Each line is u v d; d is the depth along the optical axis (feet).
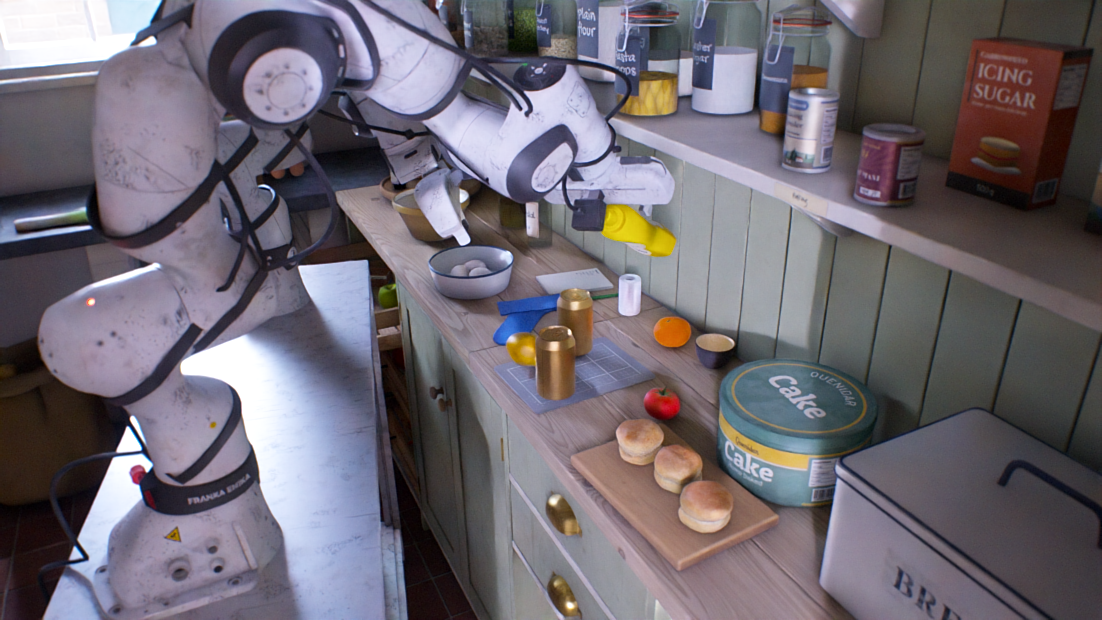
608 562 3.821
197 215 2.504
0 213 7.692
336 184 8.304
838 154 3.337
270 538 3.277
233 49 2.111
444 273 6.010
